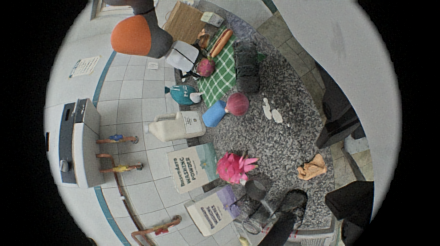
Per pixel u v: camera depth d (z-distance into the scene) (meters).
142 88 0.479
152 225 0.220
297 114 0.204
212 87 0.437
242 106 0.268
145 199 0.278
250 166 0.290
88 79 0.207
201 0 0.494
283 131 0.234
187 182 0.329
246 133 0.325
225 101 0.385
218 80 0.402
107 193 0.162
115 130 0.310
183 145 0.522
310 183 0.168
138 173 0.317
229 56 0.344
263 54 0.247
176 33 0.430
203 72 0.377
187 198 0.400
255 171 0.305
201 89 0.507
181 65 0.309
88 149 0.130
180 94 0.483
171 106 0.568
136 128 0.392
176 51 0.270
